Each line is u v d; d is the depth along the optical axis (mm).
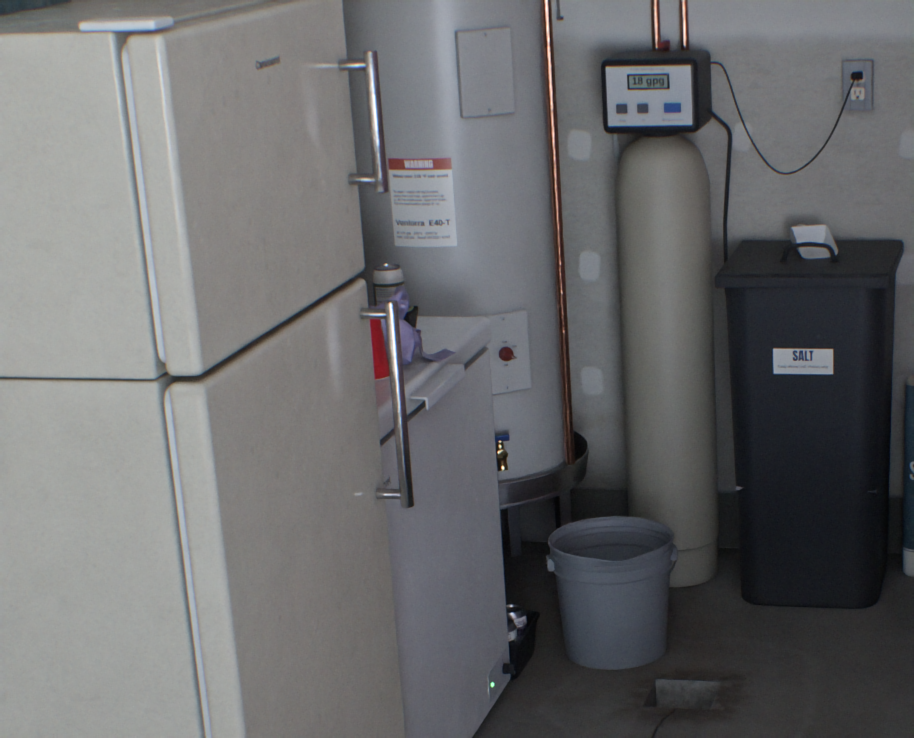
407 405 3623
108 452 2622
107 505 2650
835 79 4780
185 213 2496
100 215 2509
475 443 4073
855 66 4717
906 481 4904
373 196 4545
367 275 4645
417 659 3742
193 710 2731
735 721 4220
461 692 4032
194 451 2595
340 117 3020
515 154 4510
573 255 5066
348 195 3065
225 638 2682
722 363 5080
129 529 2655
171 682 2723
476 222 4511
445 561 3896
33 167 2506
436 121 4425
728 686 4395
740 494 4770
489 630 4221
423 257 4535
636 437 4885
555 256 4593
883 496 4808
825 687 4368
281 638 2854
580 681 4456
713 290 5020
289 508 2868
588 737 4176
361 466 3163
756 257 4713
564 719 4266
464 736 4063
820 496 4709
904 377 4992
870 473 4676
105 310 2553
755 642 4628
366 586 3204
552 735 4193
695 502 4914
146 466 2617
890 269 4528
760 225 4939
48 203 2519
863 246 4784
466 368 3999
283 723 2872
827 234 4757
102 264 2532
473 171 4473
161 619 2692
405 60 4388
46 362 2596
